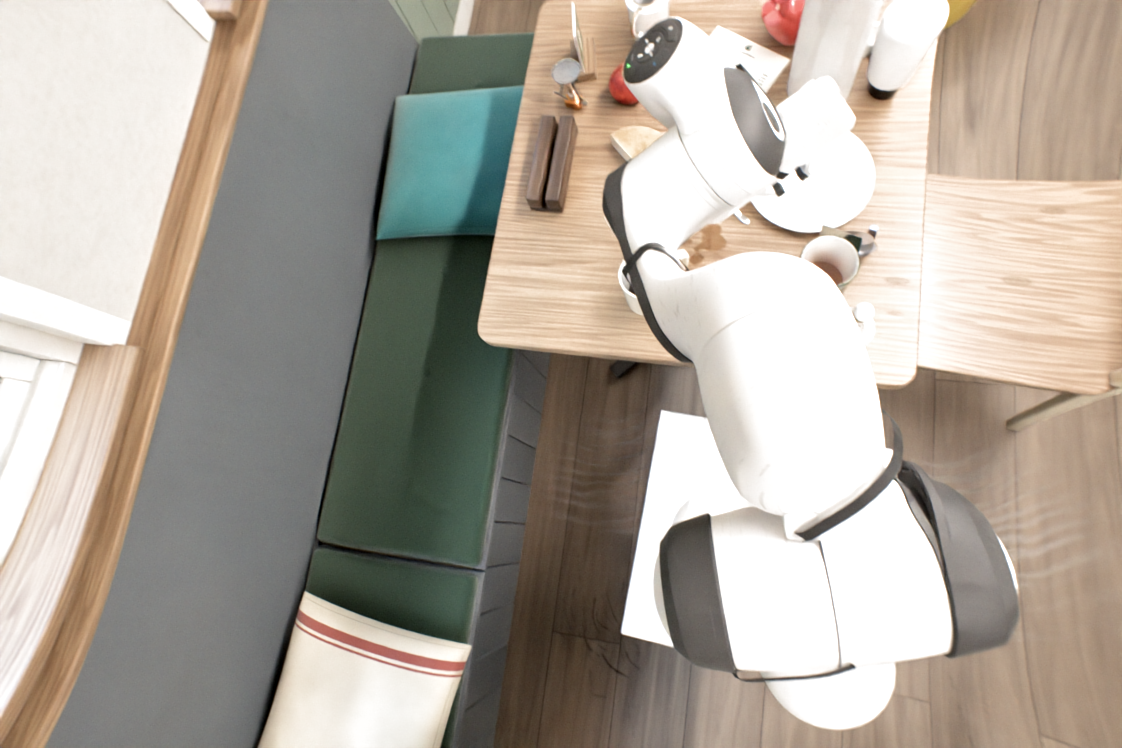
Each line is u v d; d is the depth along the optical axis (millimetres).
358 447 1441
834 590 380
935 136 1789
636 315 1070
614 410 1805
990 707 1469
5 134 868
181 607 1129
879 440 372
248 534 1268
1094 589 1483
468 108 1457
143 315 1058
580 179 1150
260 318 1259
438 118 1466
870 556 379
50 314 915
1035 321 1210
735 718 1567
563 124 1131
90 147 958
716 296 447
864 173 1029
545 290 1115
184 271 1080
